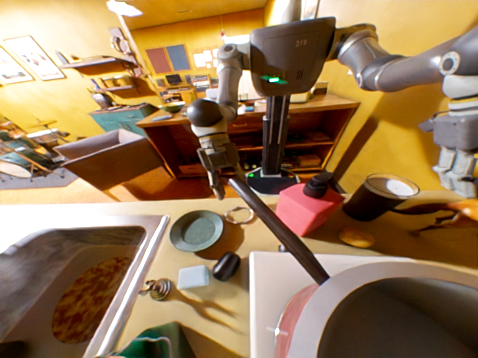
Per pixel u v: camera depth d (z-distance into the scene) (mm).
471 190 221
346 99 1152
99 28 1845
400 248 279
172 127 1668
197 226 362
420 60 225
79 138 3185
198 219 378
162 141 1560
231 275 250
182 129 1685
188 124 1634
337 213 355
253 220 364
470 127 185
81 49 2009
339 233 298
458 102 191
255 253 248
